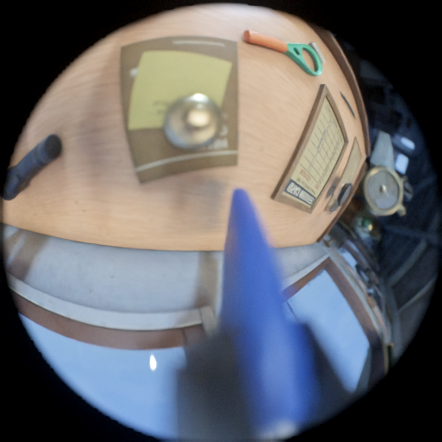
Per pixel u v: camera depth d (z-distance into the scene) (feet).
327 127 0.367
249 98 0.255
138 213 0.422
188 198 0.471
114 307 0.271
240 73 0.173
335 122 0.339
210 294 0.538
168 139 0.282
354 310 0.959
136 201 0.386
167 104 0.199
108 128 0.170
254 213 0.216
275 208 0.717
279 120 0.337
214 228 0.645
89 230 0.341
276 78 0.187
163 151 0.302
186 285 0.527
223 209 0.577
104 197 0.307
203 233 0.641
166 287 0.471
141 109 0.177
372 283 1.456
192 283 0.550
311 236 1.523
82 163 0.180
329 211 1.217
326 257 1.697
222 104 0.249
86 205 0.276
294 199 0.707
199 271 0.628
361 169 0.876
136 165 0.291
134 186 0.346
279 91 0.234
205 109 0.169
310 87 0.197
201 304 0.475
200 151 0.347
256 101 0.267
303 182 0.625
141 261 0.509
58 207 0.178
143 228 0.478
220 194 0.513
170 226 0.531
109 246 0.458
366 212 2.886
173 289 0.480
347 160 0.644
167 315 0.350
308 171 0.573
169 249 0.632
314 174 0.609
